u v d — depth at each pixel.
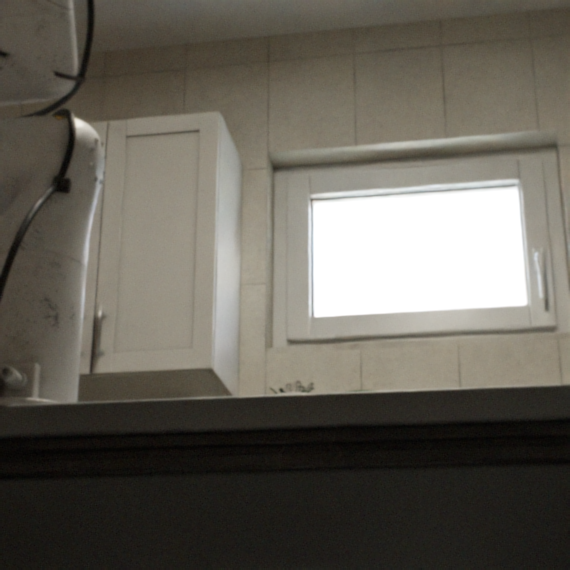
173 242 2.885
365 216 3.254
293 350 3.043
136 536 1.434
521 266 3.120
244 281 3.135
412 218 3.227
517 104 3.189
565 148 3.116
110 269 2.879
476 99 3.217
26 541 1.474
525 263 3.108
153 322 2.814
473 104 3.213
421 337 3.085
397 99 3.260
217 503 1.235
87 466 0.956
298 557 1.589
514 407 0.911
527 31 3.268
